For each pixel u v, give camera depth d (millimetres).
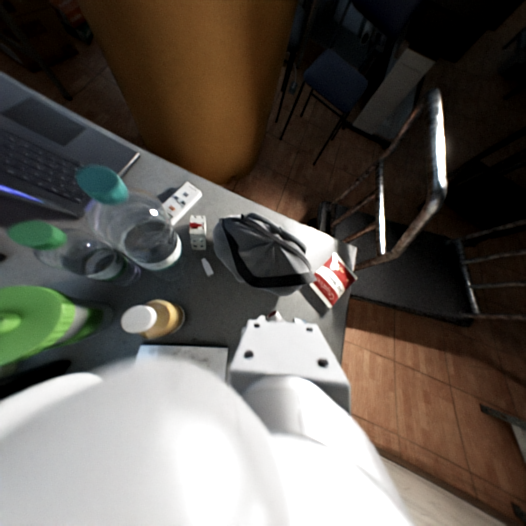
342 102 1355
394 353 1378
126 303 426
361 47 2091
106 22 805
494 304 1733
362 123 1948
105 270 324
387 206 1846
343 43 2037
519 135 1812
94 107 1402
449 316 1221
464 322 1231
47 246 242
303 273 385
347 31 2103
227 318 467
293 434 60
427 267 1312
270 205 1524
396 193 1931
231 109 973
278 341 132
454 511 948
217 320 460
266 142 1726
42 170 458
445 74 2757
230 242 371
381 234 757
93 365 384
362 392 1238
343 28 2099
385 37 1817
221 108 953
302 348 124
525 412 1466
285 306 513
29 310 268
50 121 498
